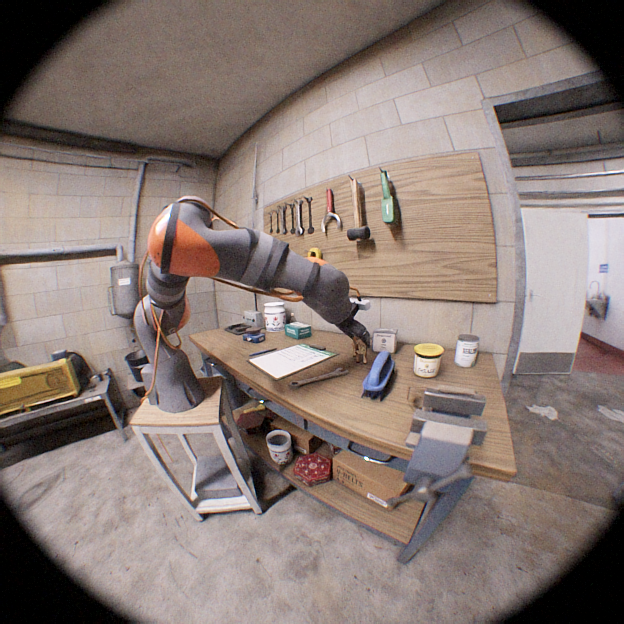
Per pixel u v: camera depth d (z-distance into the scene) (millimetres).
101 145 854
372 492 582
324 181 1063
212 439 1250
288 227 1278
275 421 1074
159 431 474
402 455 310
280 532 559
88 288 1063
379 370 505
